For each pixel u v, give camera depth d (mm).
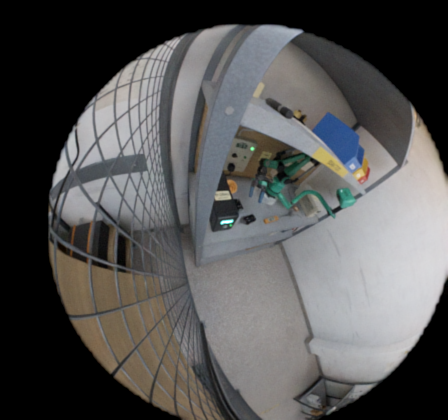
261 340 1076
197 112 334
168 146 413
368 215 747
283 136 134
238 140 479
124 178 453
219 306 1105
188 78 198
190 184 584
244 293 1288
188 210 977
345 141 295
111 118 147
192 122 368
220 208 436
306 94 354
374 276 694
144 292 158
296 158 532
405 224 449
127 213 701
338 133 306
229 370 751
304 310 1442
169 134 364
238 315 1137
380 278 638
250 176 826
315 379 874
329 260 1134
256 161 703
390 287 532
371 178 664
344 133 286
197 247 493
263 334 1124
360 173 421
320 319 1203
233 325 1059
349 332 806
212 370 295
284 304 1427
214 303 1098
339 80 194
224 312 1094
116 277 78
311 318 1337
